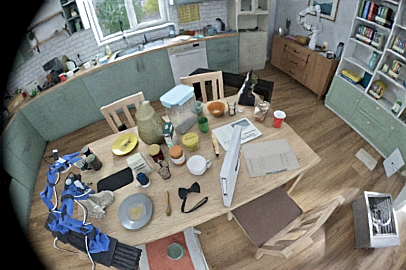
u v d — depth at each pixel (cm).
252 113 124.5
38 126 172.1
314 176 166.7
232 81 211.6
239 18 276.3
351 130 213.9
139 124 89.3
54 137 205.7
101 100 214.0
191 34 236.8
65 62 173.3
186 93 96.5
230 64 275.1
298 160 94.4
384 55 135.7
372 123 177.5
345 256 106.5
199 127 107.8
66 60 173.7
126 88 223.7
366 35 146.0
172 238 89.4
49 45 151.7
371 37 141.5
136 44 233.3
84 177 85.1
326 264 104.9
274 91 281.5
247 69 330.6
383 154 176.3
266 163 92.1
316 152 188.9
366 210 114.2
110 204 74.5
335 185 157.2
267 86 202.5
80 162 86.6
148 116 87.4
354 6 155.7
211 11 249.4
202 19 253.7
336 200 65.1
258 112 111.8
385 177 156.4
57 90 164.4
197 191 81.1
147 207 74.3
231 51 262.6
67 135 216.3
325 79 221.1
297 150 99.6
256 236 91.1
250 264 111.9
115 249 57.7
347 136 205.8
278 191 111.7
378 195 119.0
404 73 133.4
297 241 54.8
